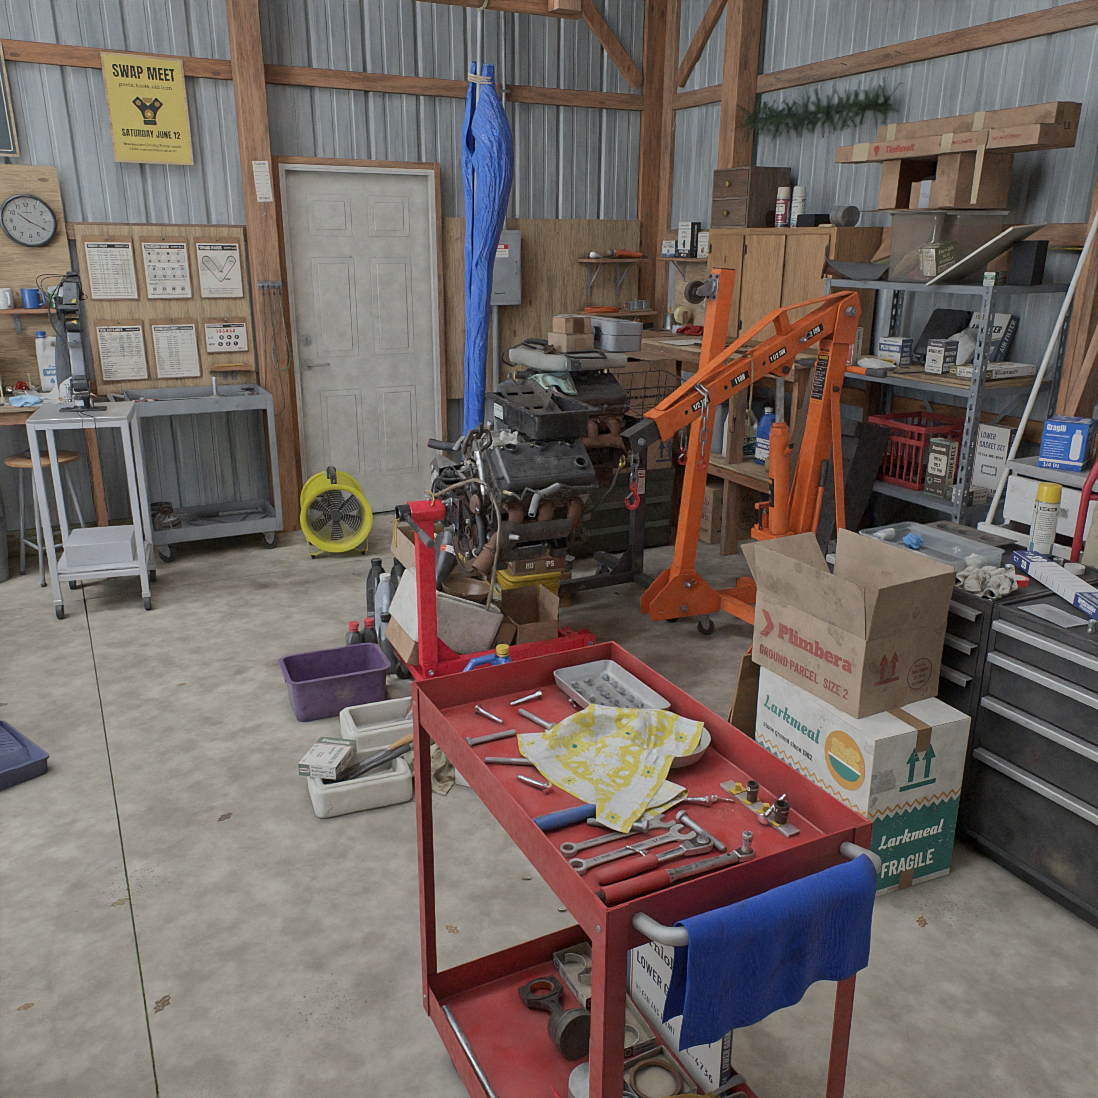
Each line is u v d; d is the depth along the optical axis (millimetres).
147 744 3376
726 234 5431
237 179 5329
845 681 2570
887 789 2516
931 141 3911
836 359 3798
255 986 2299
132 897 2605
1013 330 4263
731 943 1217
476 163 3508
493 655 3432
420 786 1895
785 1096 2017
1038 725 2489
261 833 2876
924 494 4237
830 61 4993
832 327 3746
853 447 4317
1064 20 3896
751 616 4085
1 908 2568
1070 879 2500
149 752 3324
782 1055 2115
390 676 3895
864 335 4950
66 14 4804
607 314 6227
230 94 5207
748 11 5351
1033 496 3513
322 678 3485
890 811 2543
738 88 5449
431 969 2067
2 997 2275
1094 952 2433
